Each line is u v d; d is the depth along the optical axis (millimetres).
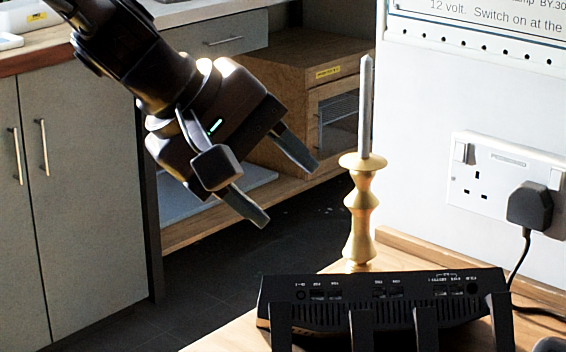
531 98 849
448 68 908
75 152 1991
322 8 3396
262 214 655
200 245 2782
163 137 609
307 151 650
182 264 2661
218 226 2565
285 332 691
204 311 2401
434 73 923
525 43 806
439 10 792
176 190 2758
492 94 880
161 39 588
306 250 2749
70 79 1921
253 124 620
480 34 838
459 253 968
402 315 732
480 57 845
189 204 2656
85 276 2118
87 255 2105
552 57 790
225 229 2892
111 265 2178
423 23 882
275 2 2427
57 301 2067
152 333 2291
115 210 2139
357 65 2939
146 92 586
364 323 696
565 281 884
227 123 612
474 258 956
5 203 1871
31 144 1885
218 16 2270
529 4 724
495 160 868
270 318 695
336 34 3189
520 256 865
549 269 894
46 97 1883
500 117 882
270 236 2843
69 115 1947
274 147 2935
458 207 921
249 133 621
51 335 2084
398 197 1013
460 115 916
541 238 890
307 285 738
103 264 2155
